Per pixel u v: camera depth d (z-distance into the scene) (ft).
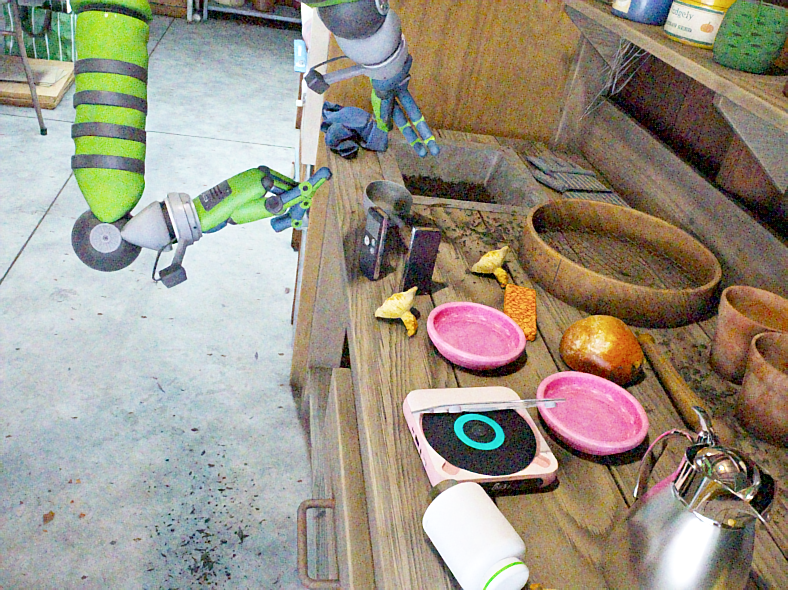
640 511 1.960
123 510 5.336
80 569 4.868
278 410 6.560
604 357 2.807
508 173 4.897
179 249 2.668
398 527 2.075
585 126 5.312
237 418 6.379
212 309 7.753
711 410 2.845
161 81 14.125
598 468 2.441
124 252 2.627
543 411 2.508
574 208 4.034
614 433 2.568
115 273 8.031
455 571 1.873
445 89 5.499
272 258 8.916
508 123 5.711
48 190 9.441
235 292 8.116
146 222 2.620
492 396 2.528
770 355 2.820
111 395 6.356
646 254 3.948
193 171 10.738
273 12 19.488
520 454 2.323
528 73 5.512
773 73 3.255
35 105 10.712
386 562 1.965
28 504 5.240
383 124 3.216
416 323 2.942
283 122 13.288
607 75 5.122
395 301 2.904
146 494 5.498
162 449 5.916
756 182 3.801
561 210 4.006
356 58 2.714
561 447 2.501
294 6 20.840
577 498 2.302
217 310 7.753
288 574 5.110
